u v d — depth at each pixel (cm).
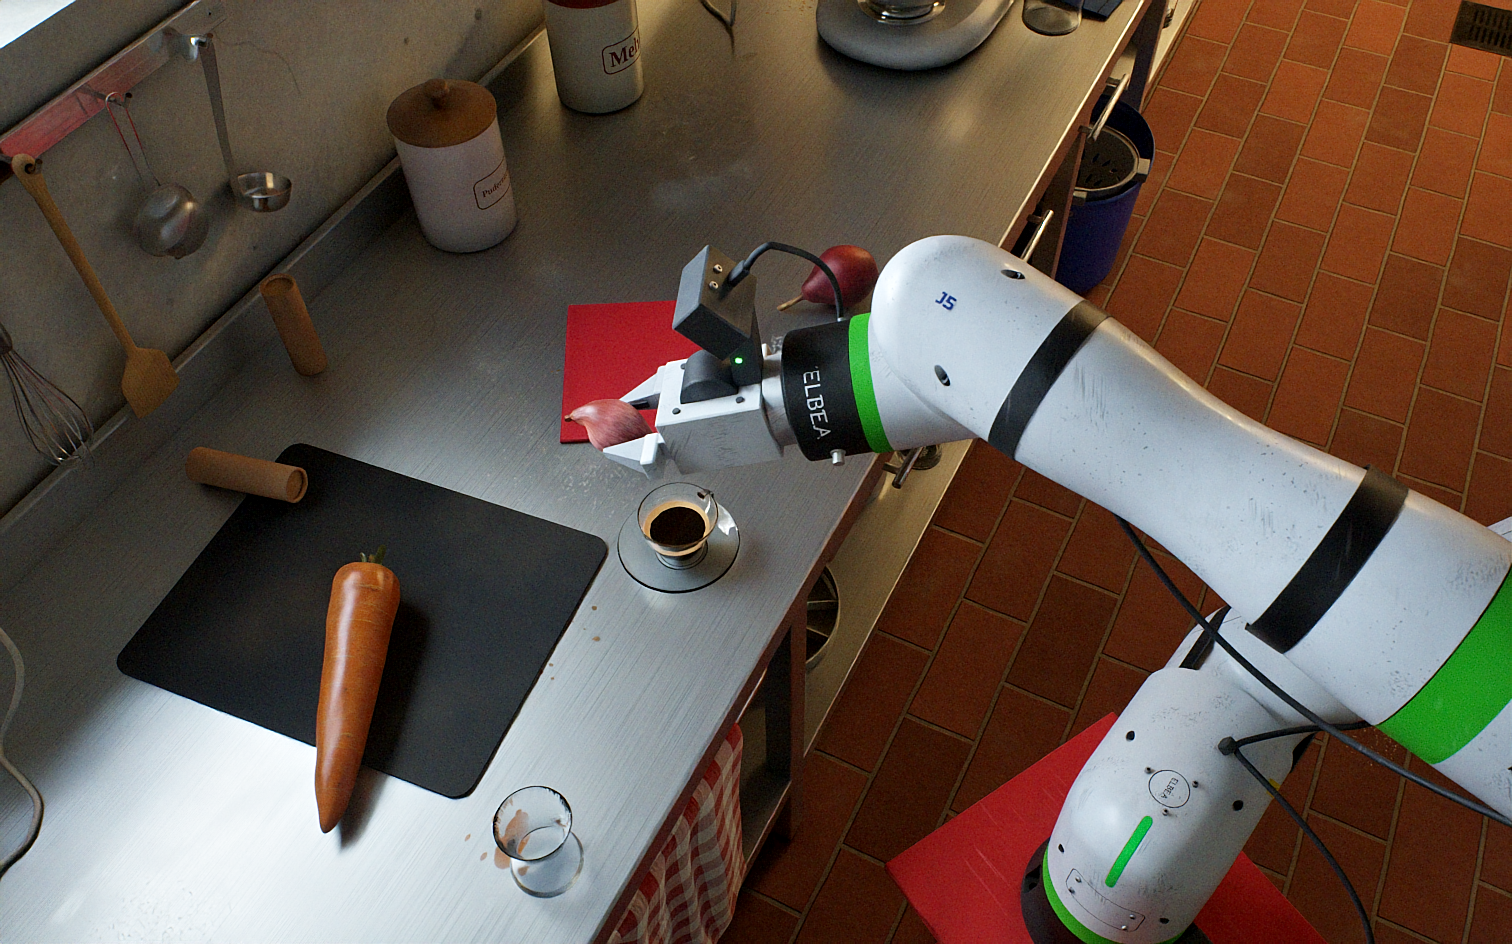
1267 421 243.6
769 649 115.9
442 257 147.0
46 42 105.1
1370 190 285.4
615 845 103.1
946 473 206.7
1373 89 308.8
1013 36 173.3
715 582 118.8
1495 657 63.2
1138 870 95.8
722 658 113.7
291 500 123.0
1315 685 98.0
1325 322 259.8
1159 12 260.3
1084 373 71.7
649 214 151.3
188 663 113.7
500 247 147.9
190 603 117.6
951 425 88.9
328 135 138.8
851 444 91.9
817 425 90.8
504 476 126.9
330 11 132.8
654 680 112.4
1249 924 116.3
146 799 106.1
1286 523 67.7
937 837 121.8
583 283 144.0
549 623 115.8
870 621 189.5
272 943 98.6
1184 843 95.5
